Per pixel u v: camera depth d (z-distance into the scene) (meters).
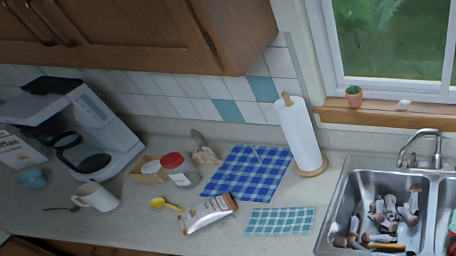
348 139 1.231
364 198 1.346
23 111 0.961
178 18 0.632
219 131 1.301
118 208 1.113
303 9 0.904
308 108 1.149
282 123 1.001
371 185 1.272
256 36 0.809
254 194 1.139
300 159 1.135
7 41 0.741
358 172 1.217
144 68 0.750
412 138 0.947
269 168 1.225
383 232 1.243
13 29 0.714
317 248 0.985
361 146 1.254
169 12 0.624
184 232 1.011
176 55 0.706
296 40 0.938
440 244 1.202
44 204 1.134
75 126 1.158
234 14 0.716
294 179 1.185
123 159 1.231
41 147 1.270
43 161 1.274
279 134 1.264
